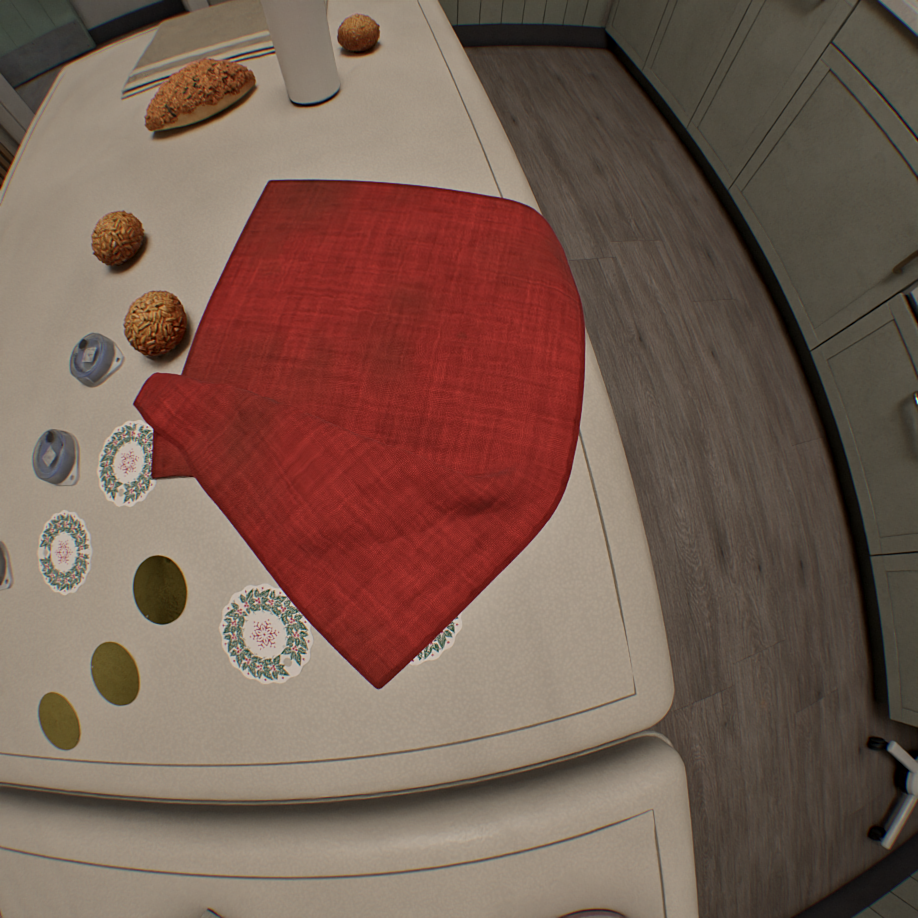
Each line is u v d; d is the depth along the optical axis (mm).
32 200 359
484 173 359
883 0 417
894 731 876
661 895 229
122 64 427
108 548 276
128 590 271
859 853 784
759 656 942
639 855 239
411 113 377
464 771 260
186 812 263
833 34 558
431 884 232
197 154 366
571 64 1427
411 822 257
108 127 385
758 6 693
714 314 1150
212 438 292
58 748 237
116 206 351
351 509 272
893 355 740
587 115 1336
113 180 360
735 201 1122
